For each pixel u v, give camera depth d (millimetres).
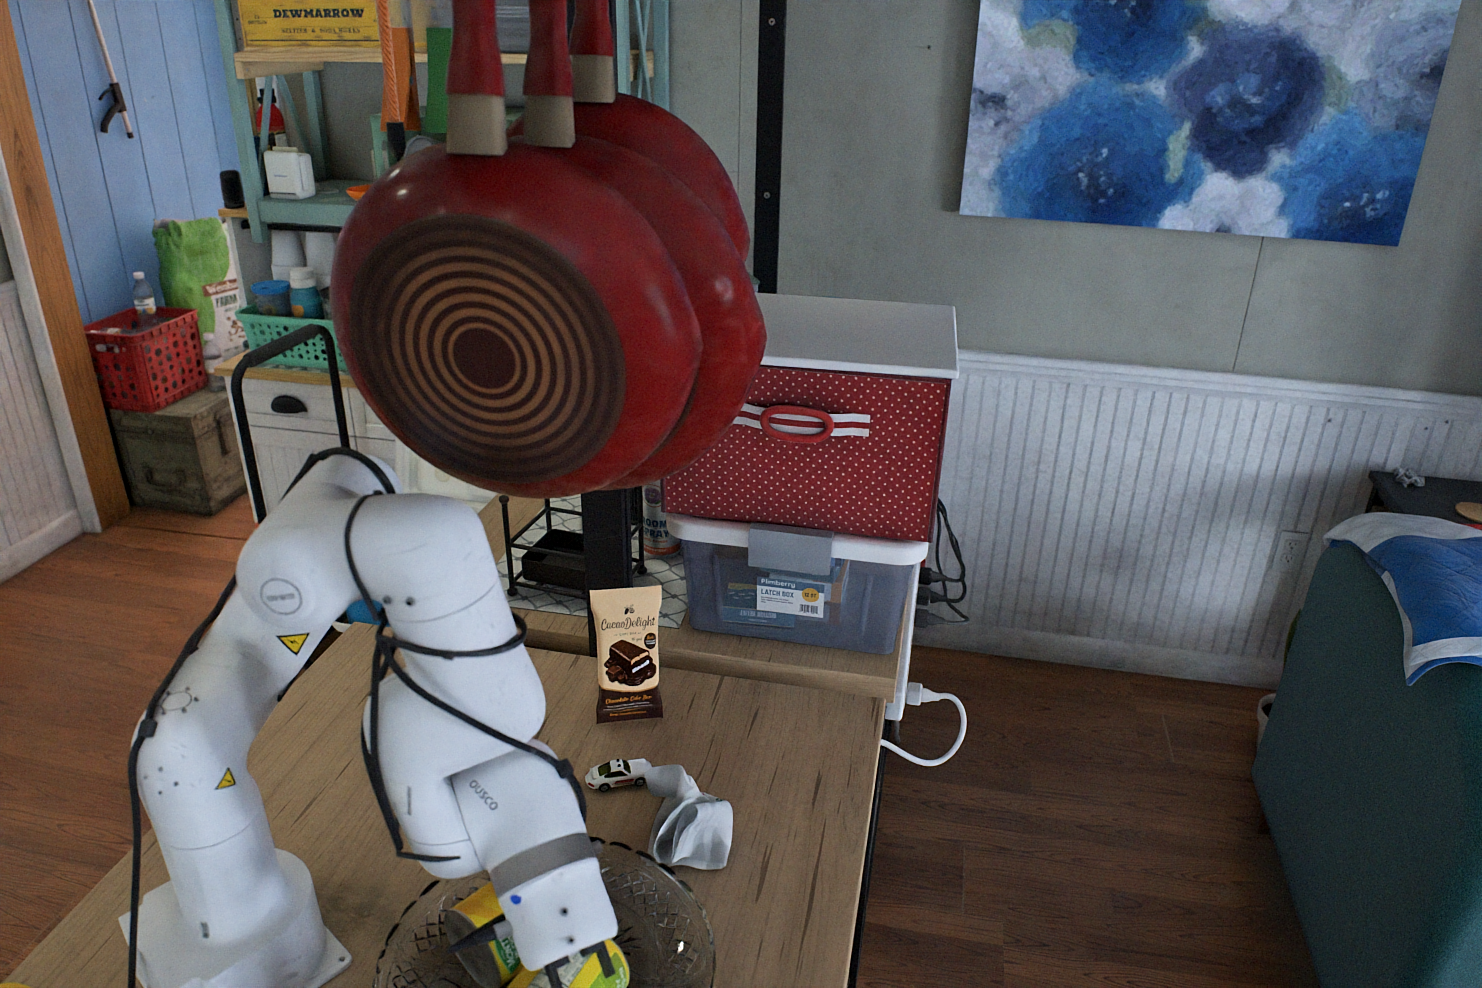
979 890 2099
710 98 2398
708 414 872
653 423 745
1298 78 2089
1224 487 2531
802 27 2289
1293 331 2343
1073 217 2308
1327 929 1722
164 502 3555
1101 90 2183
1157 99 2166
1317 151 2141
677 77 2393
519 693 710
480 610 675
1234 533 2577
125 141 3468
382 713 690
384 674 737
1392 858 1526
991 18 2168
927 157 2354
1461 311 2244
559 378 720
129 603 3014
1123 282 2380
